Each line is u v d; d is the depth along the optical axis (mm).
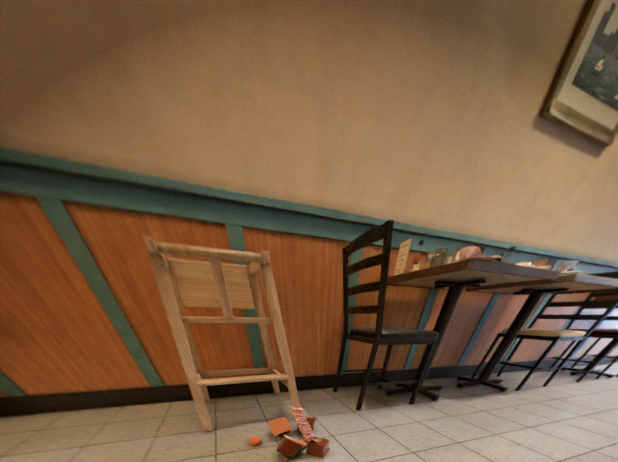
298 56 702
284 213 926
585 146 1132
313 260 1077
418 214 1097
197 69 663
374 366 1654
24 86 601
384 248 760
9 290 830
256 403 1323
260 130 775
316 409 1254
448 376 2005
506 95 914
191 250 638
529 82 910
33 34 563
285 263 1049
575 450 904
